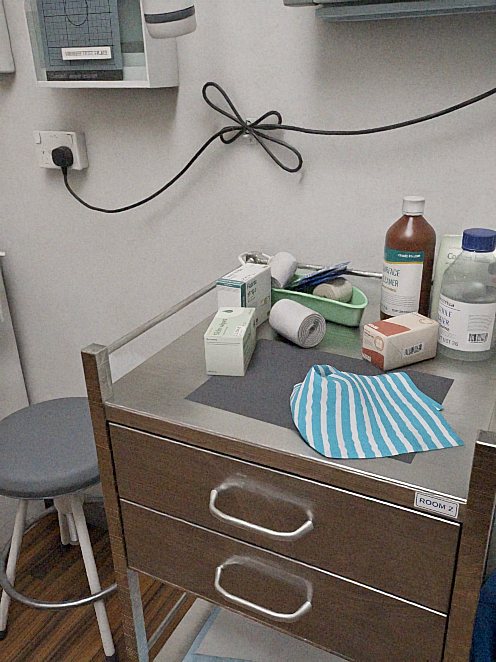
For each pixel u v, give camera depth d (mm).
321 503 668
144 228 1279
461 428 695
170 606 1500
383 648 710
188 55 1083
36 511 1774
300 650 1061
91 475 1212
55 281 1466
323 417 690
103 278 1389
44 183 1360
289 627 773
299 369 838
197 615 1138
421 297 934
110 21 1037
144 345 1412
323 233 1095
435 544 618
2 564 1408
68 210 1358
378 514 637
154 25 878
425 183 980
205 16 1042
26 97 1289
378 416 709
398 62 930
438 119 935
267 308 1000
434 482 608
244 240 1177
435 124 939
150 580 1577
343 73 973
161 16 865
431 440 670
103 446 802
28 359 1631
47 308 1517
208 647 1072
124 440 782
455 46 888
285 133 1055
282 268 1021
